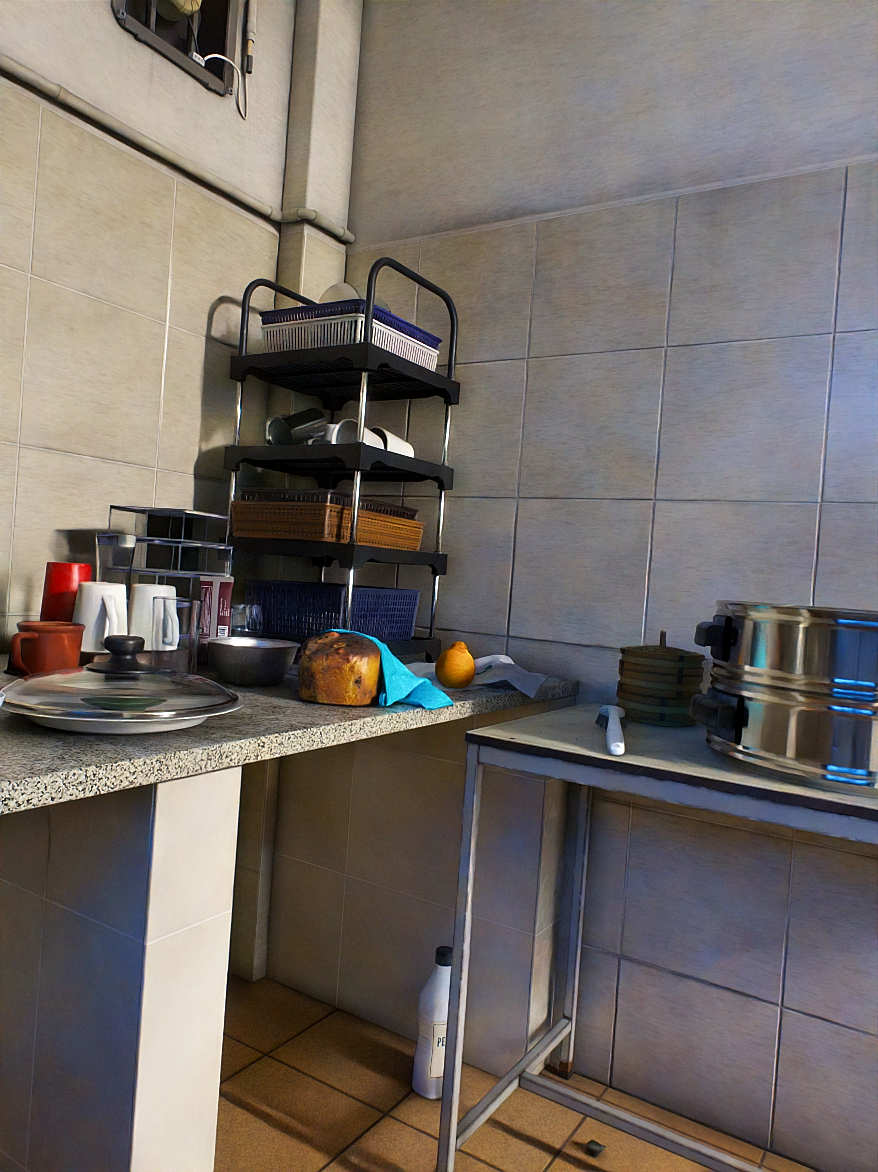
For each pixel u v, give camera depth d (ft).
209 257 5.987
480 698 4.506
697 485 5.289
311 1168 4.537
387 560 5.499
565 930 5.670
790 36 5.090
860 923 4.735
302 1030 5.879
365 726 3.641
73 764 2.509
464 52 6.323
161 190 5.606
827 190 4.938
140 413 5.584
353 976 6.128
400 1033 5.898
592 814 5.593
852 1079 4.734
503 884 5.506
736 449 5.169
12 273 4.792
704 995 5.175
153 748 2.789
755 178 5.175
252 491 5.603
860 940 4.733
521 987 5.416
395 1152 4.709
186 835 2.848
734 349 5.193
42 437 5.012
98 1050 2.851
